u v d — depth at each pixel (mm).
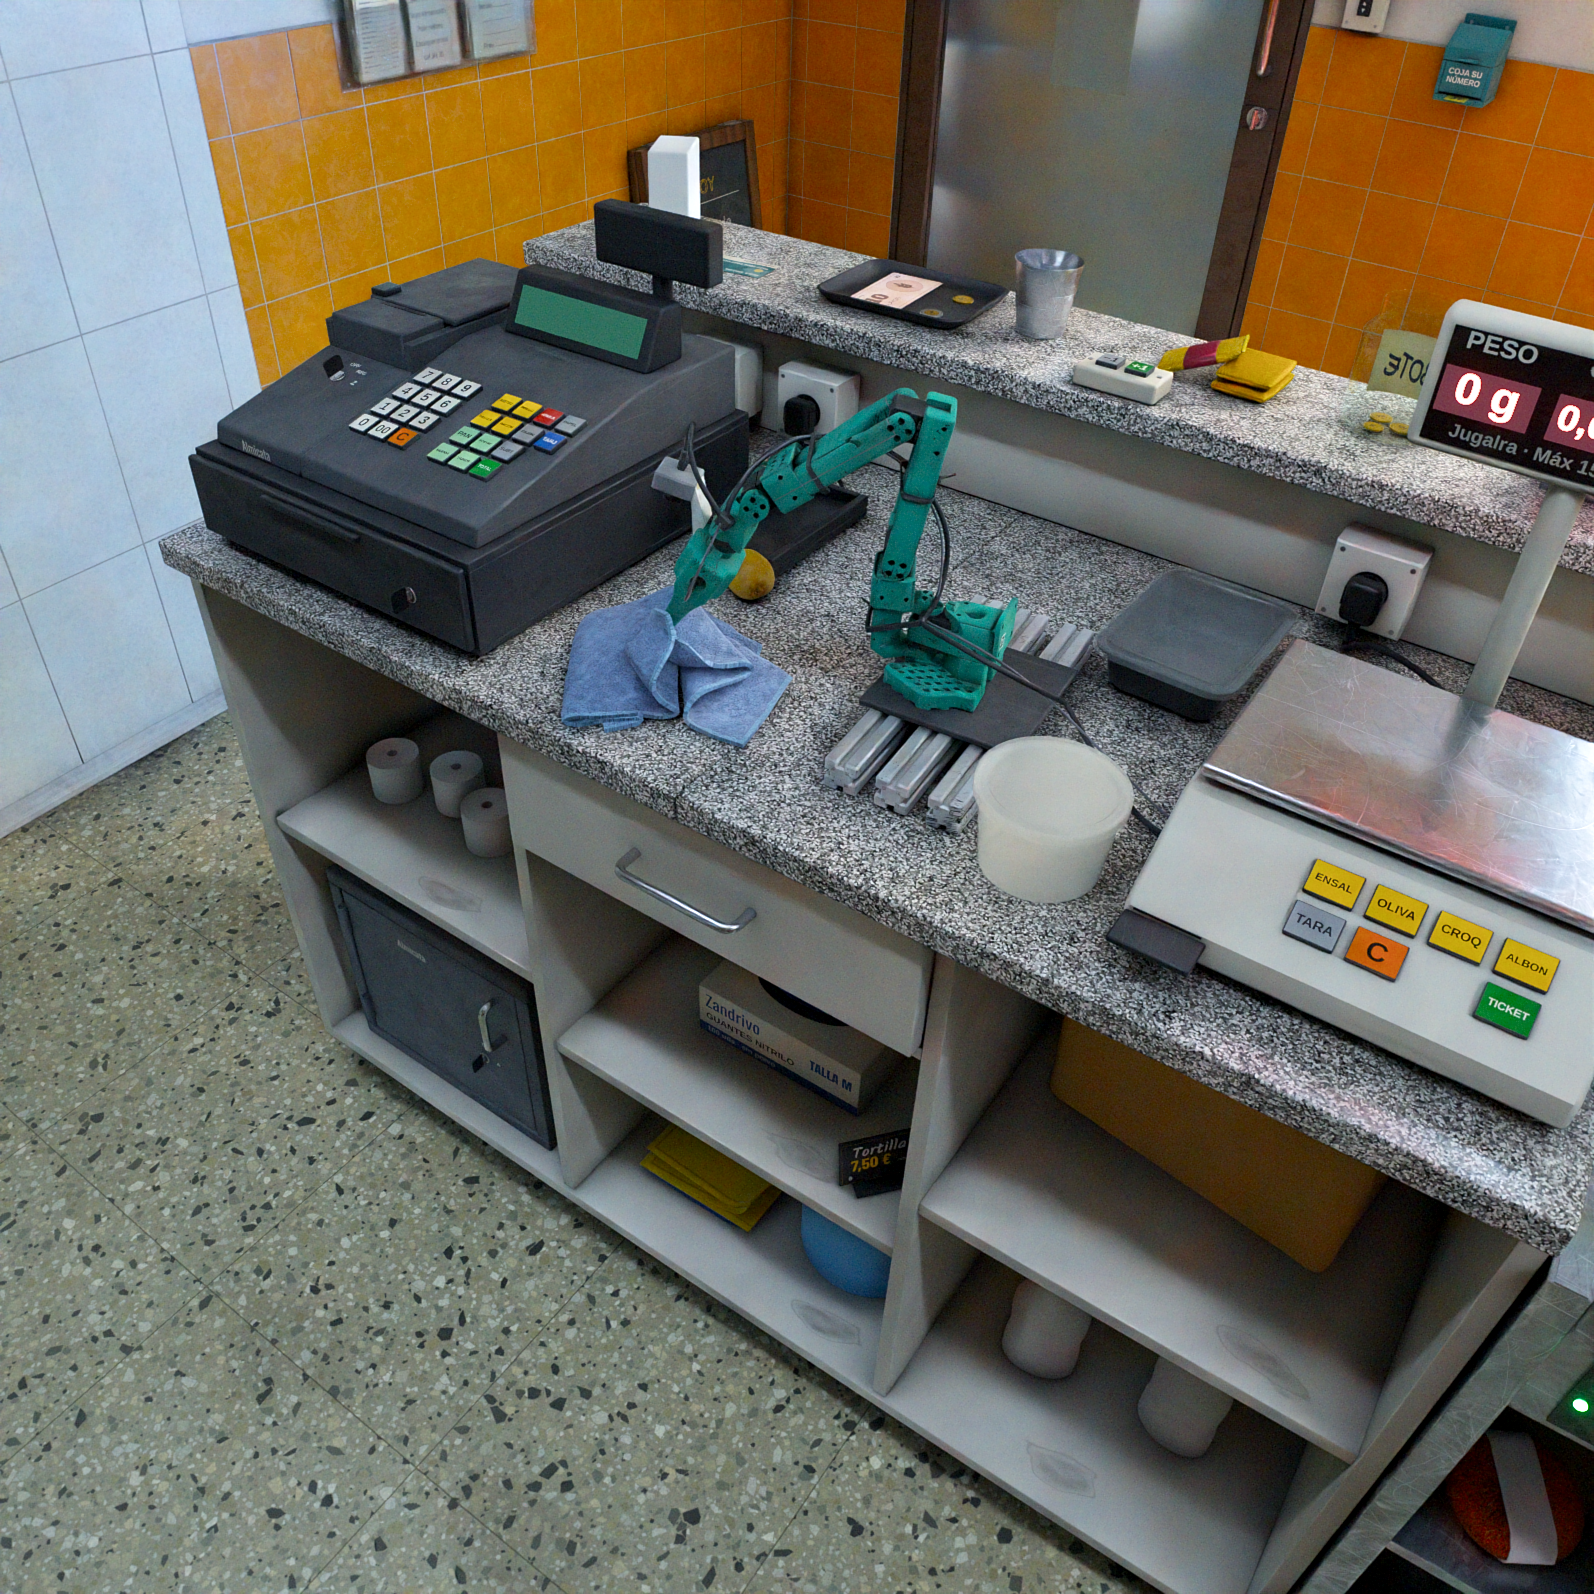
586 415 1252
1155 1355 1547
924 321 1441
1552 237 2634
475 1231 1777
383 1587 1423
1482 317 889
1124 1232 1229
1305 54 2721
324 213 2443
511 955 1477
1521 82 2523
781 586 1341
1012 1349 1519
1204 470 1336
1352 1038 899
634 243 1314
